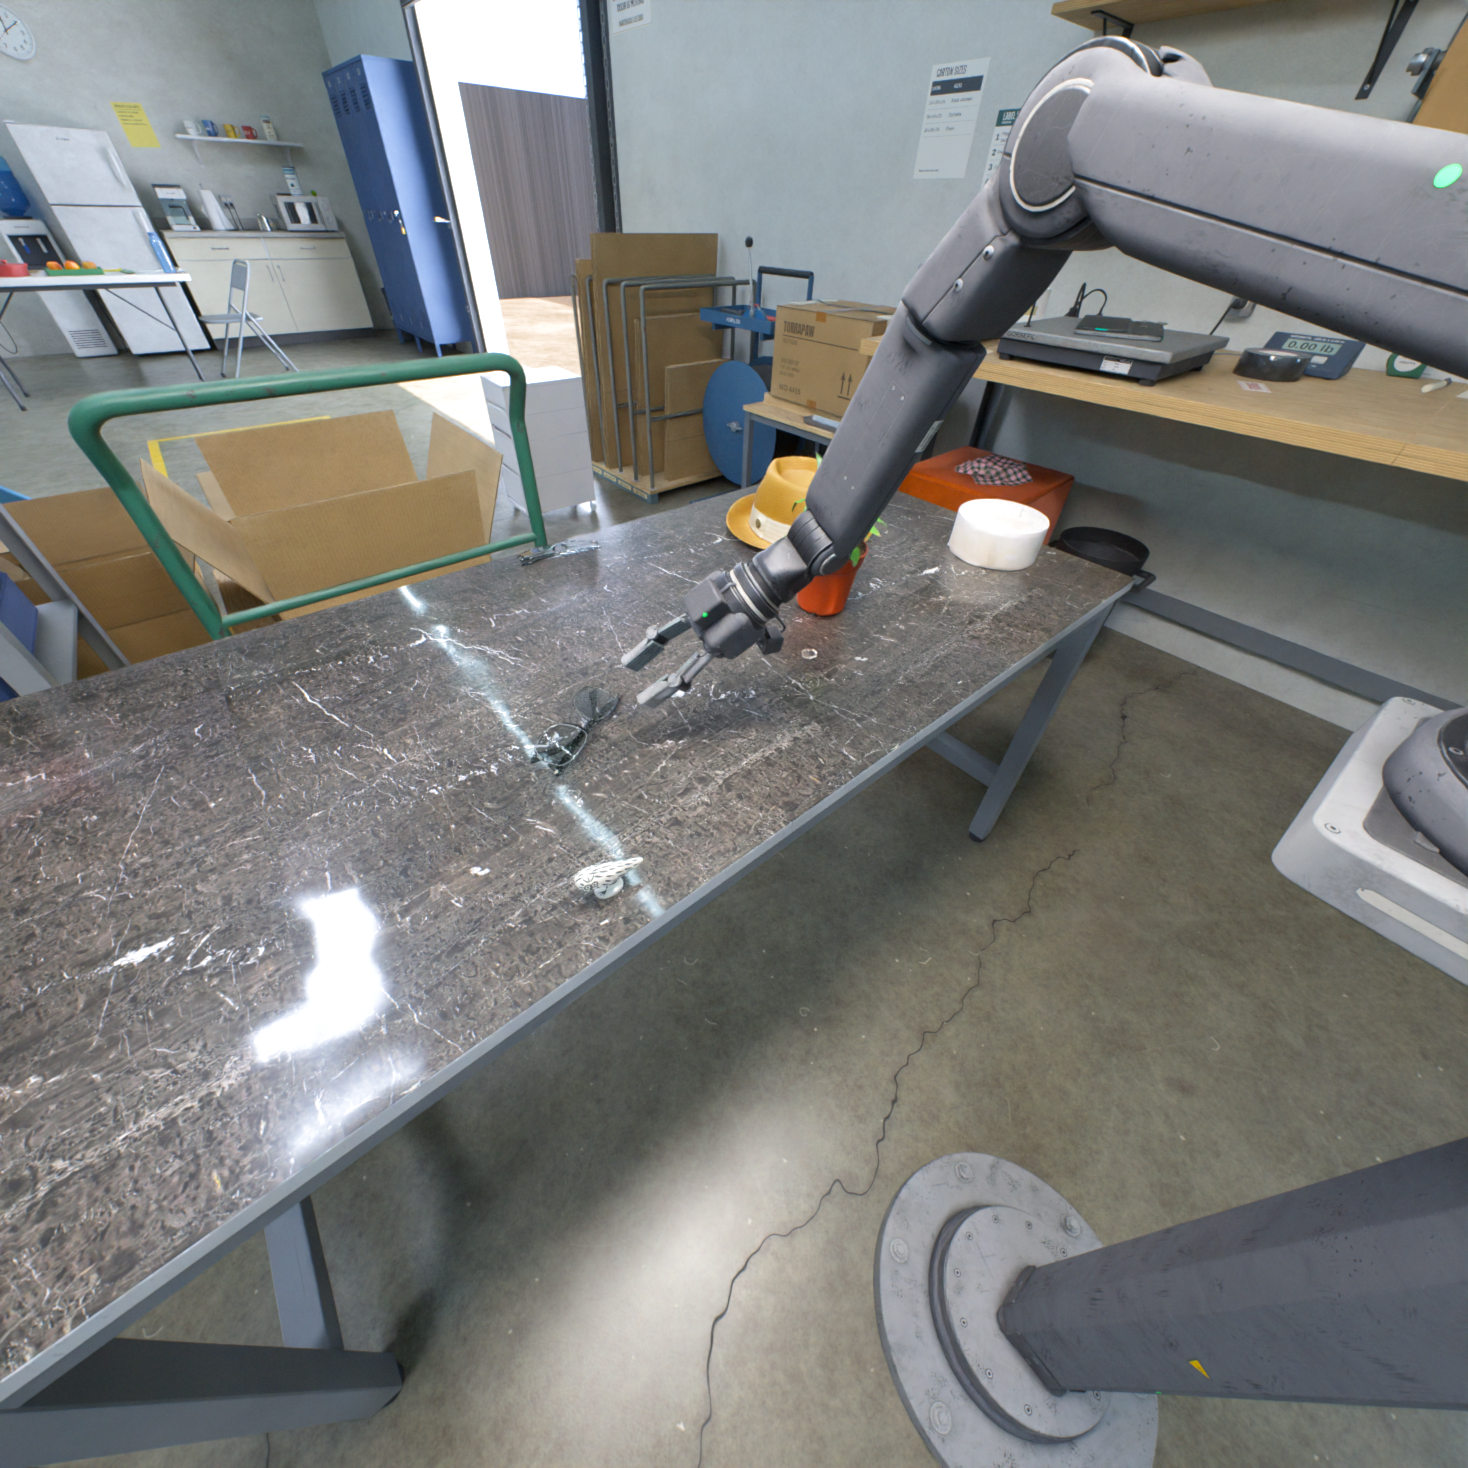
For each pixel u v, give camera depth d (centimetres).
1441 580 153.4
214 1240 34.3
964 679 75.6
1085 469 206.8
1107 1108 101.8
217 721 66.3
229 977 44.7
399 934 47.6
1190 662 205.8
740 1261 85.9
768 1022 111.3
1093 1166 95.5
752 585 54.1
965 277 32.6
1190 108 23.0
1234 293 24.1
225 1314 80.7
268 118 545.4
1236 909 132.0
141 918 48.2
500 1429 73.7
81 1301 31.5
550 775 61.3
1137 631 215.1
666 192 304.1
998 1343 72.8
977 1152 96.6
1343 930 128.7
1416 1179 33.3
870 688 73.7
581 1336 79.9
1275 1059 108.4
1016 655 80.0
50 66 470.4
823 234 246.8
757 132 251.2
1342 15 131.1
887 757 65.3
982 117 188.8
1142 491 196.4
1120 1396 73.9
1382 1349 34.0
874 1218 90.0
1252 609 186.4
